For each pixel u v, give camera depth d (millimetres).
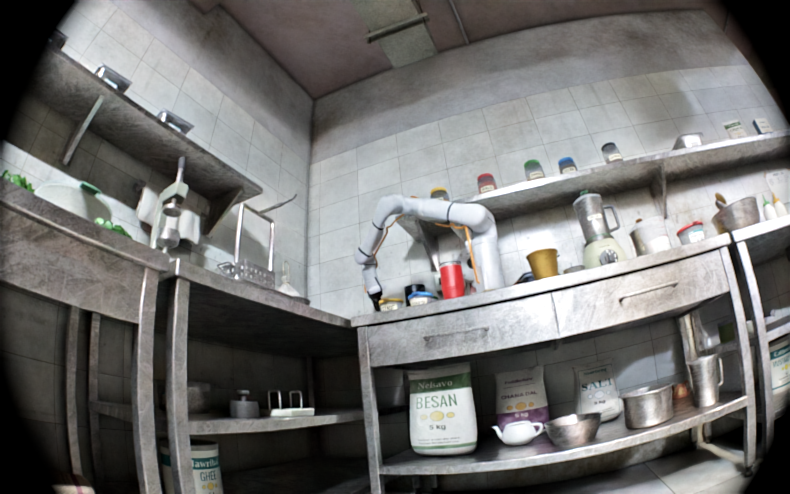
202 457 752
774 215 978
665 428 810
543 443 1131
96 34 958
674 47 1745
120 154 1151
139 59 1229
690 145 1373
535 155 1968
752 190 1337
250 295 902
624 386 1437
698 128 1571
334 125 2679
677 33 1753
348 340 1602
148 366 579
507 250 1880
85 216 671
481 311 1168
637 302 968
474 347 1142
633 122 1767
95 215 708
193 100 1593
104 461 803
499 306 1149
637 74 1825
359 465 1617
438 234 2045
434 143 2262
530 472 1487
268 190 2127
